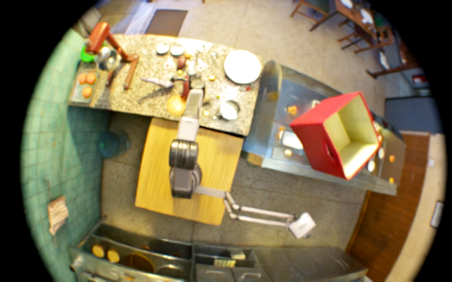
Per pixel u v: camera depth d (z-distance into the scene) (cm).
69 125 105.6
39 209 73.8
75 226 129.5
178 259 167.6
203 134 118.8
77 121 116.7
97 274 116.9
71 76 87.6
